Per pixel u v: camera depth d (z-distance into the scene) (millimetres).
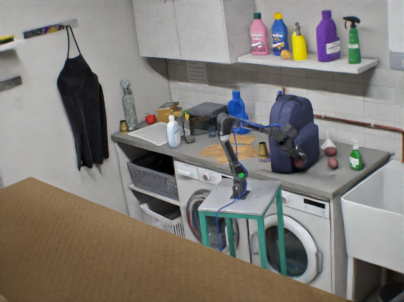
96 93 3872
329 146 3375
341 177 2995
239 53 3567
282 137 2817
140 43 4094
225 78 4013
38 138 3745
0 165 3517
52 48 3696
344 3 3125
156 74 4373
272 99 3763
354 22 2976
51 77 3732
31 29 3560
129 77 4195
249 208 2738
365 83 3203
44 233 409
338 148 3381
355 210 2800
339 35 3225
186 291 320
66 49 3773
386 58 3054
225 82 4028
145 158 4363
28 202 465
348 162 3168
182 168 3705
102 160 4008
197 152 3609
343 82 3311
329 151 3249
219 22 3463
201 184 3625
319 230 3021
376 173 3093
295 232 3091
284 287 311
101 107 4012
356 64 3026
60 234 404
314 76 3450
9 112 3559
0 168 3517
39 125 3733
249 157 3419
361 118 3305
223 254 353
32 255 379
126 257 365
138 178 4210
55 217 432
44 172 3823
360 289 3314
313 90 3492
